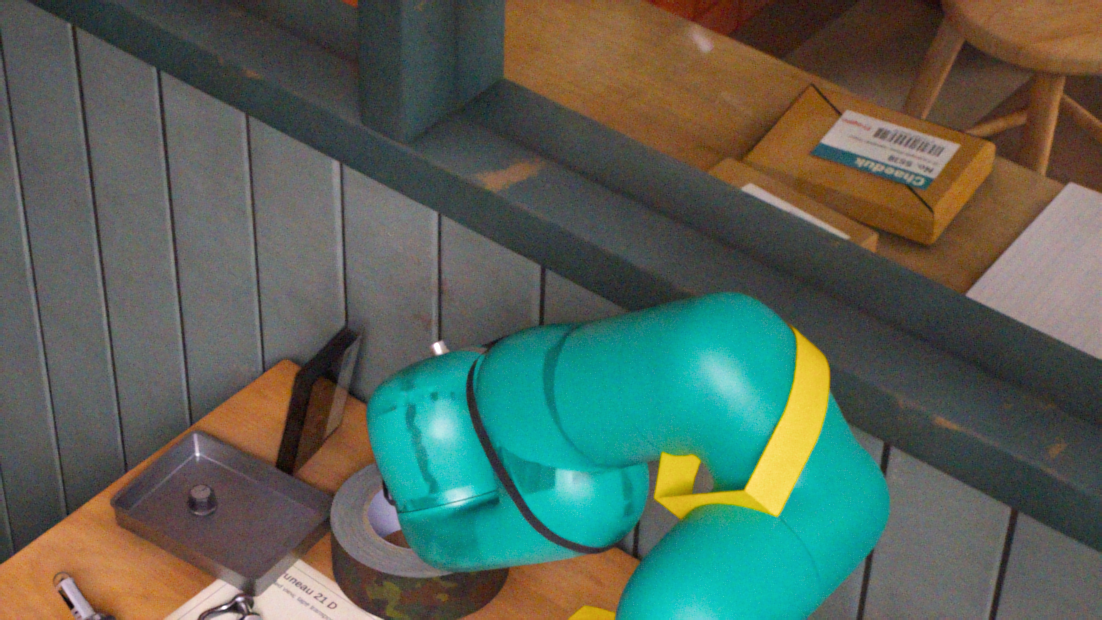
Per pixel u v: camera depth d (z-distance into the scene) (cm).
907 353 174.8
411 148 193.3
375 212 201.5
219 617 195.8
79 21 213.5
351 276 208.3
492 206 190.1
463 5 190.3
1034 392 171.6
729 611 128.3
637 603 129.9
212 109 209.1
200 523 202.8
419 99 191.9
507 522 144.5
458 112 196.2
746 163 218.0
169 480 206.4
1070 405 170.5
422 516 150.5
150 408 241.7
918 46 387.9
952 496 175.0
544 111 195.7
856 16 394.1
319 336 216.1
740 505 131.6
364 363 213.8
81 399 249.8
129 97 216.3
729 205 186.8
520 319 196.5
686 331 131.7
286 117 201.3
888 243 213.8
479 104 196.7
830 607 190.0
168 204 221.3
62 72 221.1
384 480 152.3
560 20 238.3
